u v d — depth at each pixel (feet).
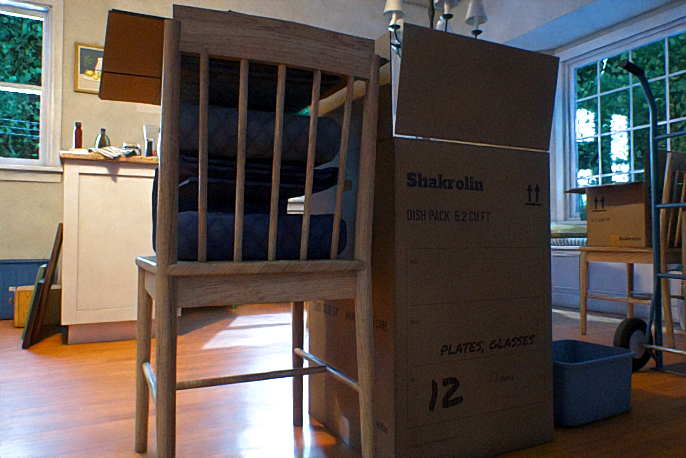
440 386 3.663
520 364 4.012
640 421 4.606
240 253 3.031
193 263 2.882
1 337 8.506
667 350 6.044
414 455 3.545
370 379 3.247
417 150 3.633
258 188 3.385
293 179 3.512
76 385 5.732
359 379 3.269
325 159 3.526
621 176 47.186
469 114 3.821
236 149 3.249
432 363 3.637
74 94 11.822
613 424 4.531
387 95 3.626
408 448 3.525
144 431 3.960
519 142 4.076
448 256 3.728
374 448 3.210
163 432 2.715
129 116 12.341
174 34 2.728
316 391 4.650
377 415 3.686
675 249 7.715
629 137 29.861
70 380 5.934
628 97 29.490
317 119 3.116
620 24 12.986
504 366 3.937
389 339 3.563
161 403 2.730
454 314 3.740
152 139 8.534
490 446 3.850
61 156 7.775
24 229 11.297
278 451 3.958
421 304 3.610
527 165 4.116
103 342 8.098
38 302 7.776
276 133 3.025
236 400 5.202
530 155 4.133
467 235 3.815
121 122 12.256
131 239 8.269
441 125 3.719
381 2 15.681
